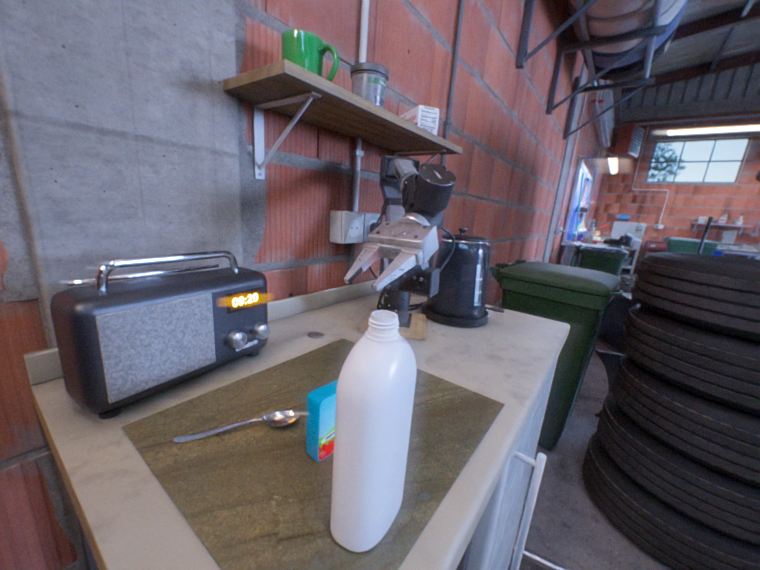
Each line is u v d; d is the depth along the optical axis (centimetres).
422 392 48.6
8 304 42.8
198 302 43.4
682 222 752.5
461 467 34.7
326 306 86.5
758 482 91.2
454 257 77.1
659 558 110.1
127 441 34.9
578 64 302.2
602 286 133.9
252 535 26.0
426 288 53.4
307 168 77.4
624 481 121.4
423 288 53.6
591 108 427.0
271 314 72.4
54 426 36.3
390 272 41.3
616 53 238.9
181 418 38.9
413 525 27.9
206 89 54.4
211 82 54.8
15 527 48.0
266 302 54.6
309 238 82.4
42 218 42.1
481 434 40.2
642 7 189.8
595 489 132.6
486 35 137.8
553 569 105.2
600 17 197.4
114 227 48.3
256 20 60.6
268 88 53.5
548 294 146.5
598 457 134.7
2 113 38.9
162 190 52.3
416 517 28.6
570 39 257.1
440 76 115.6
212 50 53.9
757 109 657.0
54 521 51.7
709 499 99.8
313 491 30.4
